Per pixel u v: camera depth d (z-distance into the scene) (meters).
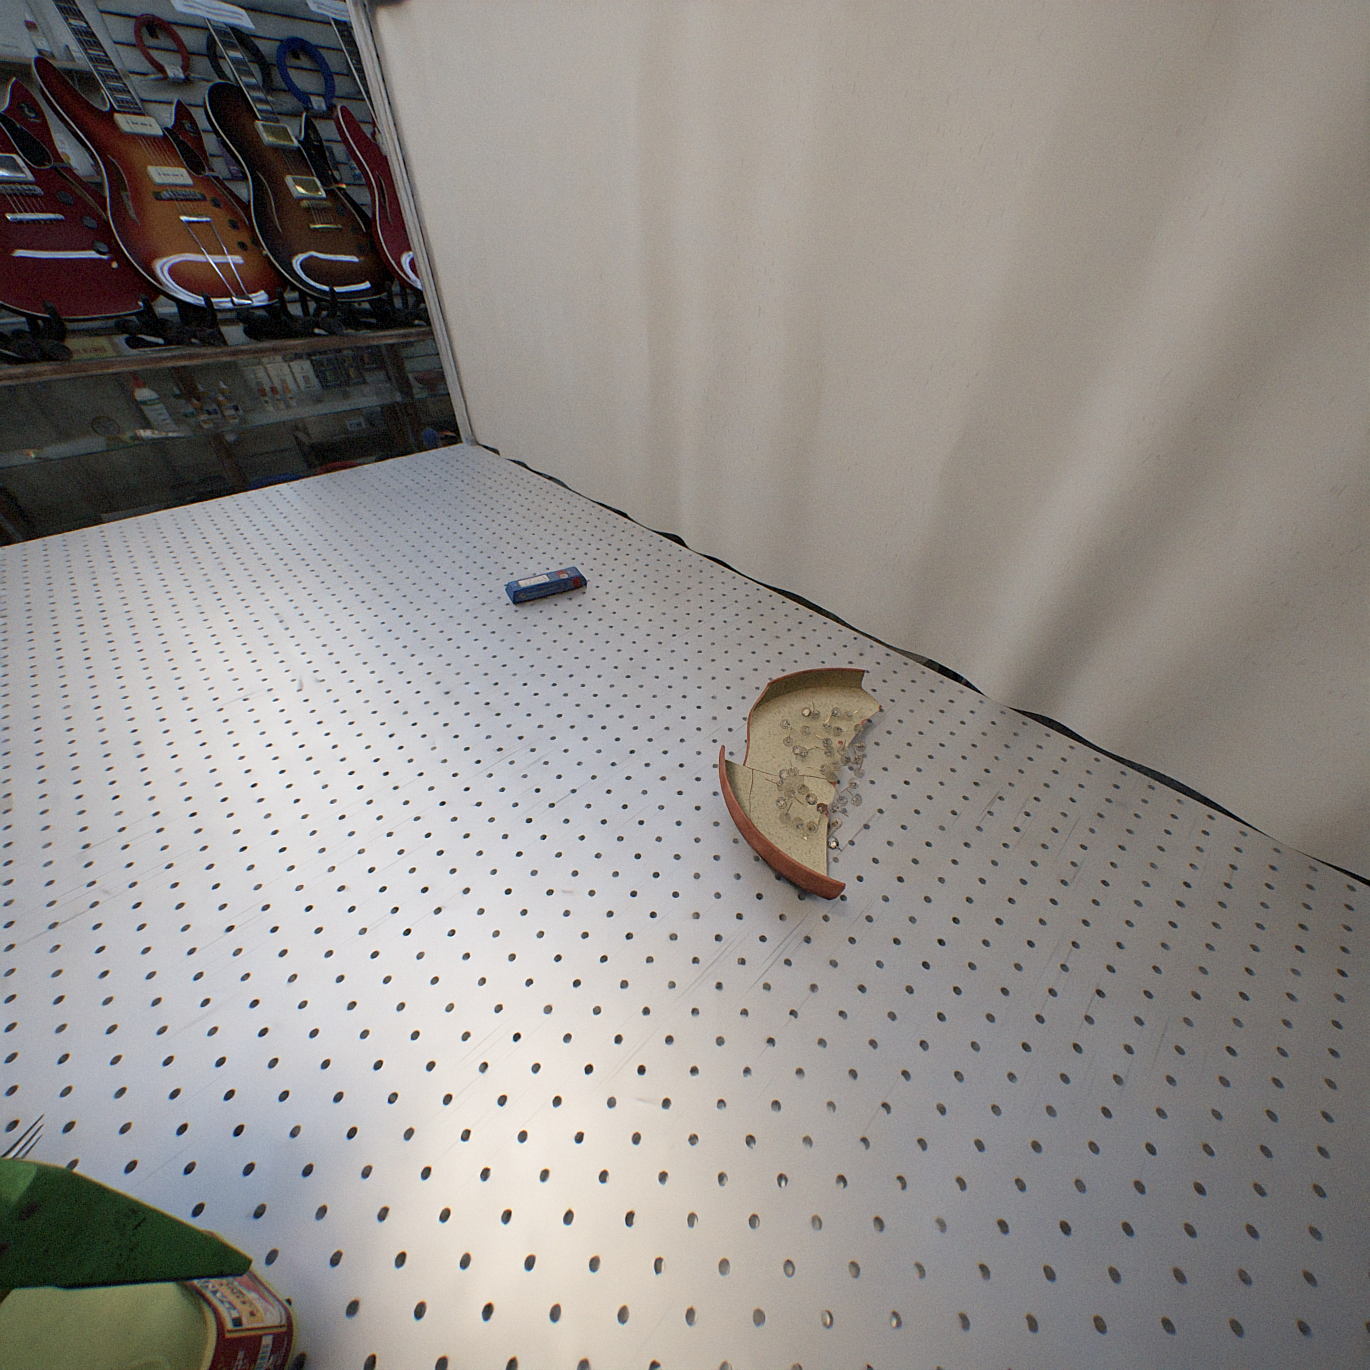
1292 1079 0.359
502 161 0.839
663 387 0.811
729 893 0.453
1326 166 0.325
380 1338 0.272
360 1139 0.331
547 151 0.758
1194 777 0.537
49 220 1.273
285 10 2.314
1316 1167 0.325
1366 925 0.438
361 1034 0.374
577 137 0.712
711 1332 0.275
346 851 0.479
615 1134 0.334
